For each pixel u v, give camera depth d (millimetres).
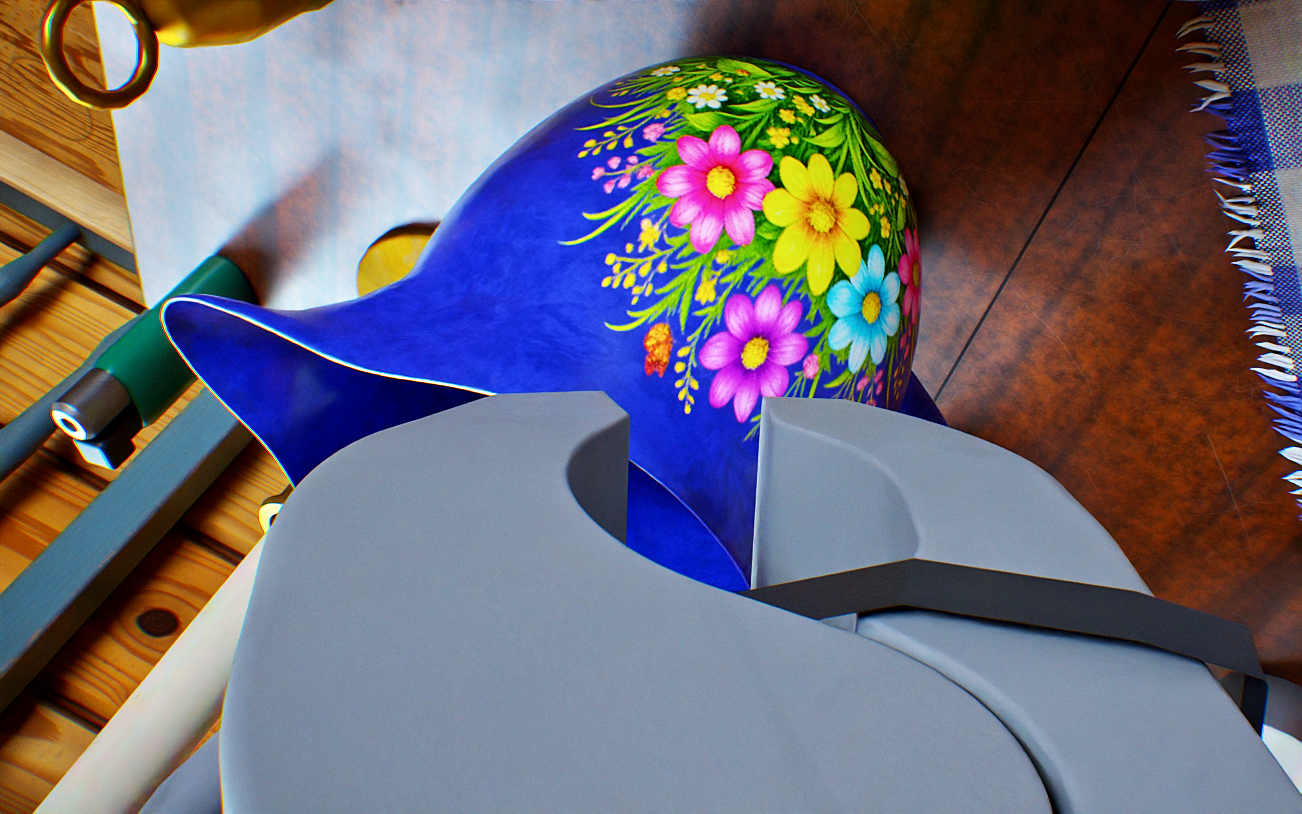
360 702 80
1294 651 356
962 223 303
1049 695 86
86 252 1077
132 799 297
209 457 935
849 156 258
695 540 294
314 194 393
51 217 1045
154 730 304
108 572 874
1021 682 87
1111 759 79
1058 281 304
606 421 141
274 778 72
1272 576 341
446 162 360
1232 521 333
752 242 229
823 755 78
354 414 248
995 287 312
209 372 225
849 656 89
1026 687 86
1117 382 317
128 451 406
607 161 235
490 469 118
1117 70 262
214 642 319
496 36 322
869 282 245
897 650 90
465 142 352
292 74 361
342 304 224
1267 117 255
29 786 824
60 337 1023
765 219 233
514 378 201
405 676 83
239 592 328
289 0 315
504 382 201
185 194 420
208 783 94
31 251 1014
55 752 840
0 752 832
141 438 988
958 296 319
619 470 144
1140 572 360
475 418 143
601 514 138
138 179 425
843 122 266
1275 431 308
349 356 206
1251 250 276
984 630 93
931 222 307
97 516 884
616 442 141
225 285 430
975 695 87
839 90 290
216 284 427
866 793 74
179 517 936
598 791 73
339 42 345
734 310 223
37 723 848
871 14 276
